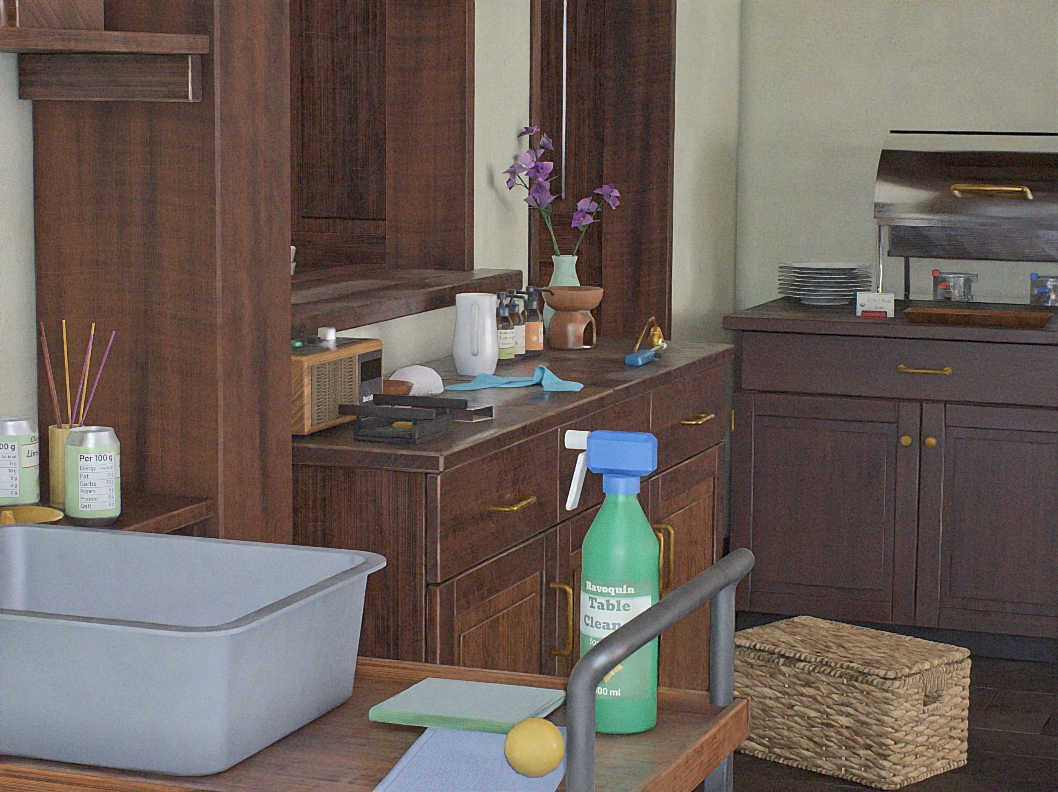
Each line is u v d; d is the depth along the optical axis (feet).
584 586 6.808
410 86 14.910
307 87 16.439
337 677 7.018
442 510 10.966
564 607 12.642
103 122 10.106
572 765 5.754
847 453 18.670
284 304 10.585
